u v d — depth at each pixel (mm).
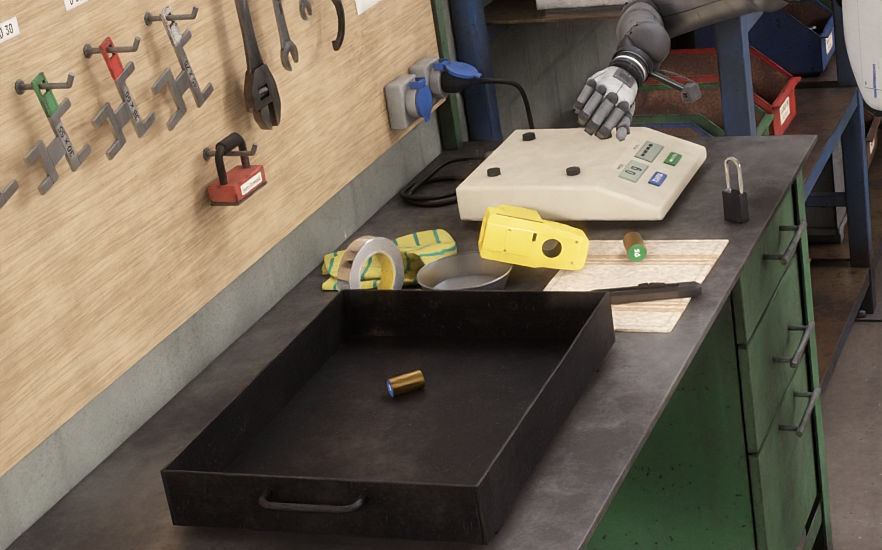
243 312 2663
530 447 2081
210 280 2524
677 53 4140
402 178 3188
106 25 2282
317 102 2824
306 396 2371
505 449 2003
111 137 2293
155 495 2206
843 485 3736
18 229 2116
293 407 2345
